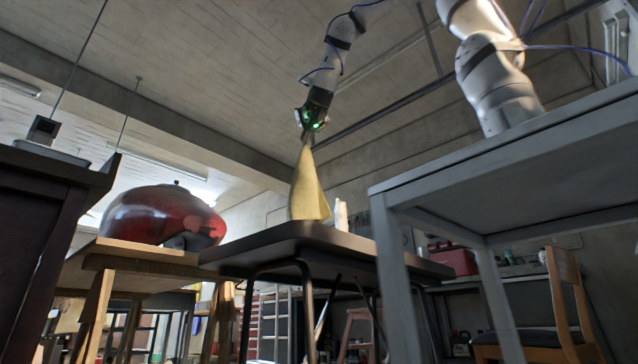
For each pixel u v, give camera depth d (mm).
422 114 3735
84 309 968
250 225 5616
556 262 1392
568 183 437
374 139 4201
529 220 588
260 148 4335
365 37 2730
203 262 898
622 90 273
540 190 458
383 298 394
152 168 4780
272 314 3542
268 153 4462
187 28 2607
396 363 356
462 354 2477
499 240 647
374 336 1329
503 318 600
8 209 657
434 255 2567
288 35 2693
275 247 736
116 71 3012
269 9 2471
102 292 907
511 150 331
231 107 3534
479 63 561
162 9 2449
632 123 264
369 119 2398
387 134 4080
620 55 1729
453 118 3486
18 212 667
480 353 1508
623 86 274
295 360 3121
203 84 3197
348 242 774
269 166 4478
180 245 1348
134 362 4929
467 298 2795
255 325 3958
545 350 1321
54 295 1569
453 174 373
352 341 2834
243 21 2562
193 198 1262
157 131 3381
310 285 765
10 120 3646
